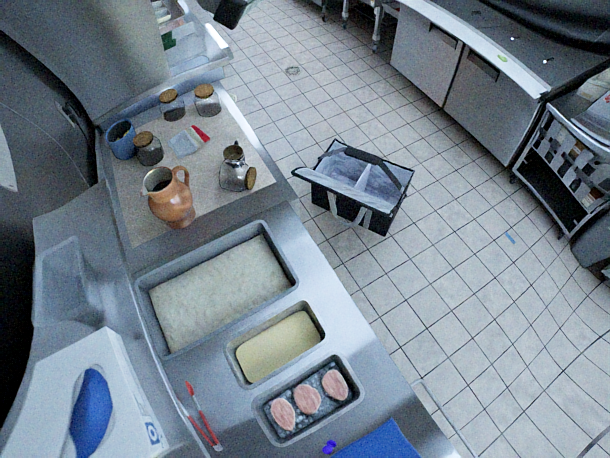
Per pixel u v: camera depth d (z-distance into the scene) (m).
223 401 0.927
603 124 1.721
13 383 0.557
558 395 1.697
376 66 3.312
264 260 1.245
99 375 0.473
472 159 2.673
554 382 1.733
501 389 1.735
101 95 1.498
